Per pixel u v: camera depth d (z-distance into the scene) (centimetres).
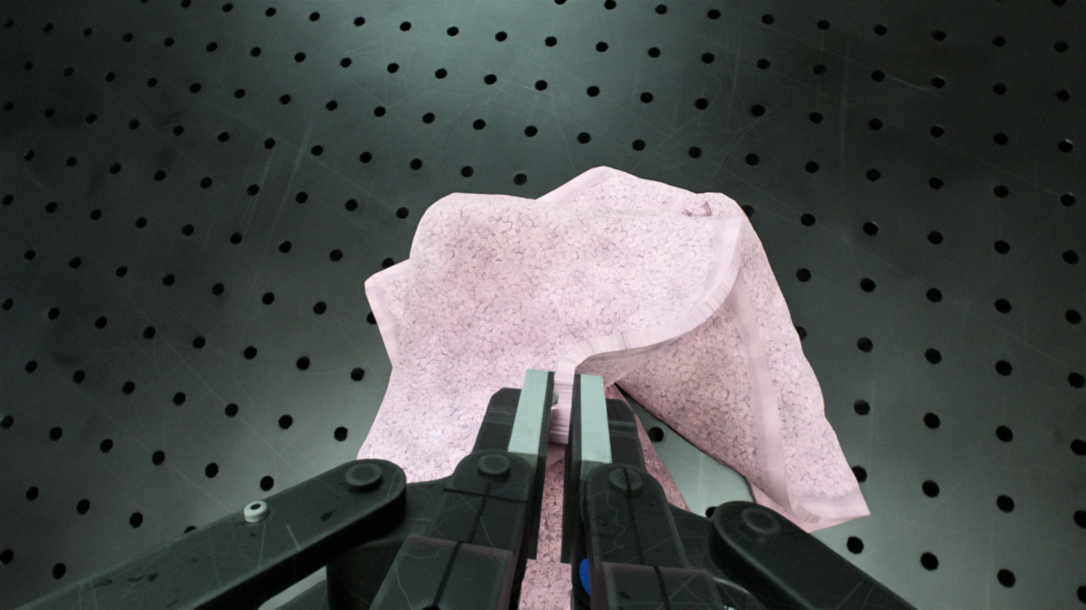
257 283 23.1
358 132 24.6
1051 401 19.1
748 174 22.4
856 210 21.6
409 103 24.8
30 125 26.4
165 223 24.3
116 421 22.0
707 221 17.9
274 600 19.7
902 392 19.7
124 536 20.8
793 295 20.9
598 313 17.8
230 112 25.5
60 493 21.5
